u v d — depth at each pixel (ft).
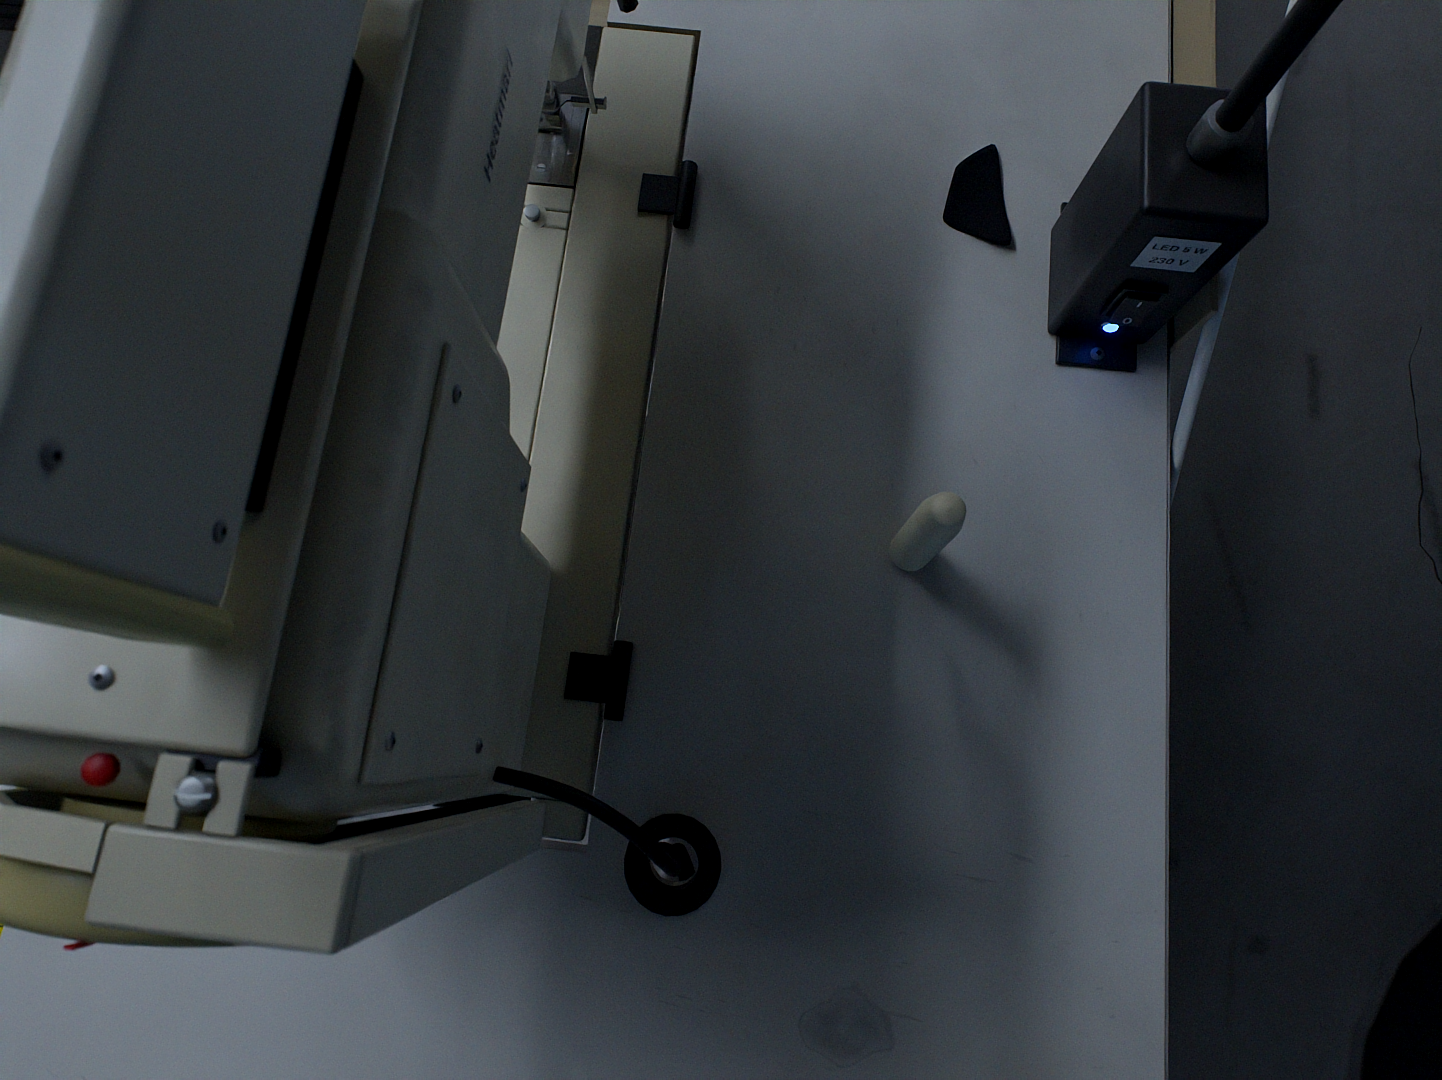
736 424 1.688
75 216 0.526
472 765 1.183
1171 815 4.237
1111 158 1.478
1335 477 4.607
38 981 1.473
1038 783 1.543
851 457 1.674
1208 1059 4.005
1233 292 4.838
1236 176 1.342
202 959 1.481
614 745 1.557
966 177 1.790
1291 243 4.903
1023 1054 1.449
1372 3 5.249
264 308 0.729
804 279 1.755
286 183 0.740
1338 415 4.682
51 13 0.545
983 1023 1.460
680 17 1.890
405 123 0.911
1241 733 4.321
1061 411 1.694
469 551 1.067
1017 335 1.729
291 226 0.755
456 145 0.960
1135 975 1.476
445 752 1.061
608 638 1.600
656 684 1.581
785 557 1.632
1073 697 1.576
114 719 0.748
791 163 1.812
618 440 1.681
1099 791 1.540
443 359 0.924
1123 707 1.572
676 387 1.705
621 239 1.774
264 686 0.758
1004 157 1.815
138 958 1.481
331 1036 1.455
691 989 1.471
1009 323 1.734
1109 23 1.887
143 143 0.571
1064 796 1.539
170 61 0.588
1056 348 1.715
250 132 0.683
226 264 0.672
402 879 0.843
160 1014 1.462
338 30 0.797
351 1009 1.464
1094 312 1.621
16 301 0.505
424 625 0.941
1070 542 1.638
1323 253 4.889
